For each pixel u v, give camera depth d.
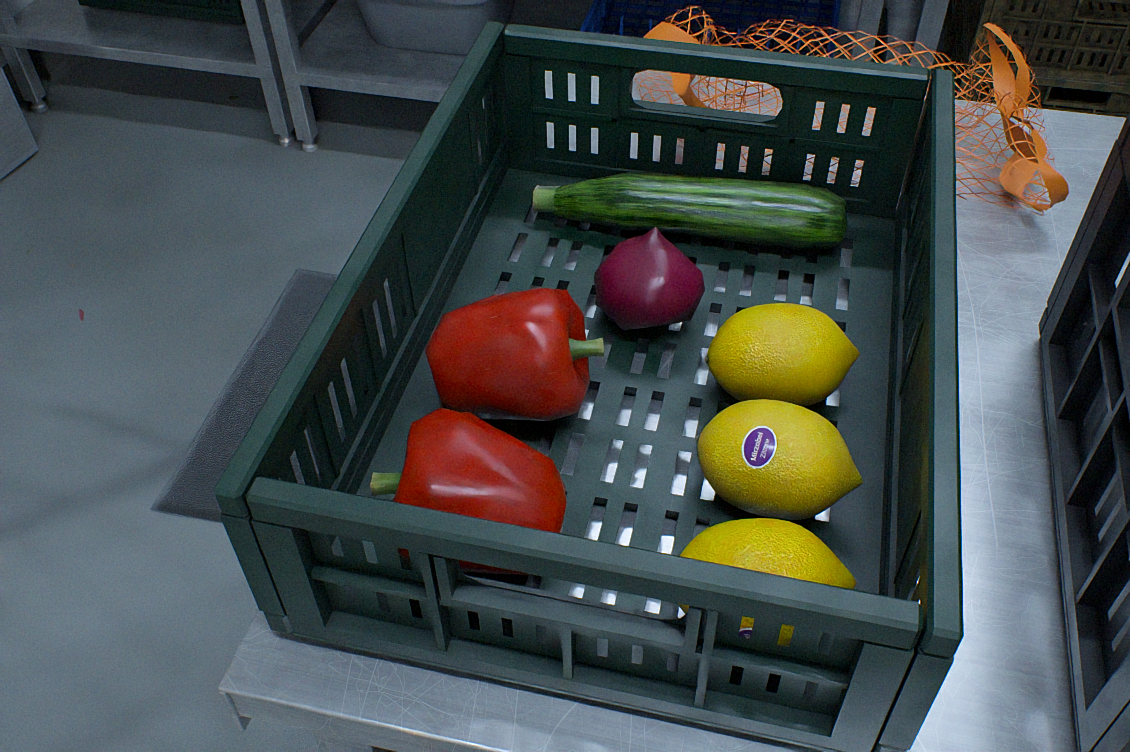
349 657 0.518
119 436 1.804
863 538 0.548
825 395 0.587
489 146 0.727
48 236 2.178
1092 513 0.534
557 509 0.503
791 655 0.443
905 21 2.374
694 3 2.389
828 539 0.548
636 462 0.599
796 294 0.676
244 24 2.366
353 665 0.515
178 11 2.364
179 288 2.062
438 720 0.495
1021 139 0.745
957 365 0.484
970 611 0.531
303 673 0.513
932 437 0.454
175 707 1.465
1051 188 0.704
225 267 2.103
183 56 2.274
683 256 0.627
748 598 0.403
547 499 0.500
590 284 0.686
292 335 1.960
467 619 0.486
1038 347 0.658
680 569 0.410
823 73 0.664
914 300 0.591
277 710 0.515
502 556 0.422
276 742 1.428
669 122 0.718
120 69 2.623
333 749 0.615
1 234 2.184
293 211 2.224
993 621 0.527
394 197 0.575
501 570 0.502
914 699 0.426
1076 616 0.503
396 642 0.498
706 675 0.453
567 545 0.418
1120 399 0.493
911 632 0.393
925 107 0.663
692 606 0.418
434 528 0.424
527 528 0.424
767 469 0.520
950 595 0.400
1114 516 0.555
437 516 0.428
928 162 0.605
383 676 0.511
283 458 0.481
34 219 2.217
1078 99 2.125
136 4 2.377
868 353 0.639
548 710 0.498
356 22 2.366
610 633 0.445
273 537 0.454
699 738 0.488
